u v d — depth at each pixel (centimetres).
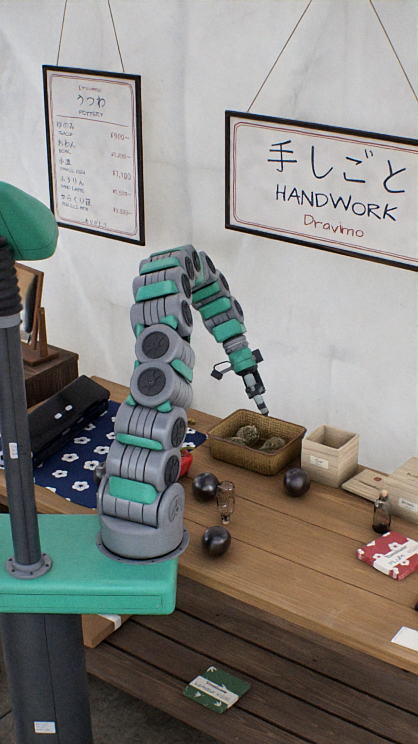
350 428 282.5
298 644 289.8
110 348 325.8
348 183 247.3
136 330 214.1
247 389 252.6
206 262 245.6
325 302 273.2
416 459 254.6
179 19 267.5
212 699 268.2
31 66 303.7
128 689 273.9
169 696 271.1
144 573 206.8
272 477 264.1
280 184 258.6
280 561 232.4
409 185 238.2
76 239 316.6
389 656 205.3
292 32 240.9
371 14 235.1
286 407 294.4
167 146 284.0
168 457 207.2
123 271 311.7
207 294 250.6
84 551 213.3
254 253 279.6
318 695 271.3
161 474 205.7
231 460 268.7
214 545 230.4
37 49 298.3
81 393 285.1
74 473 265.6
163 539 209.7
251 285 285.8
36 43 297.8
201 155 278.7
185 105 274.2
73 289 330.9
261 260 280.6
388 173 240.2
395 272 257.9
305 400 288.5
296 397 290.5
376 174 242.1
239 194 266.9
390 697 270.2
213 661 283.6
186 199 288.6
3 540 216.5
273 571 229.1
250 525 245.1
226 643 290.3
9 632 214.3
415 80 237.4
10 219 172.4
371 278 261.5
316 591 222.6
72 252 318.8
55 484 260.8
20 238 177.5
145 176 293.5
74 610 206.2
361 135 240.1
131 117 277.6
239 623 298.1
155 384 207.6
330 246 256.8
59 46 283.2
